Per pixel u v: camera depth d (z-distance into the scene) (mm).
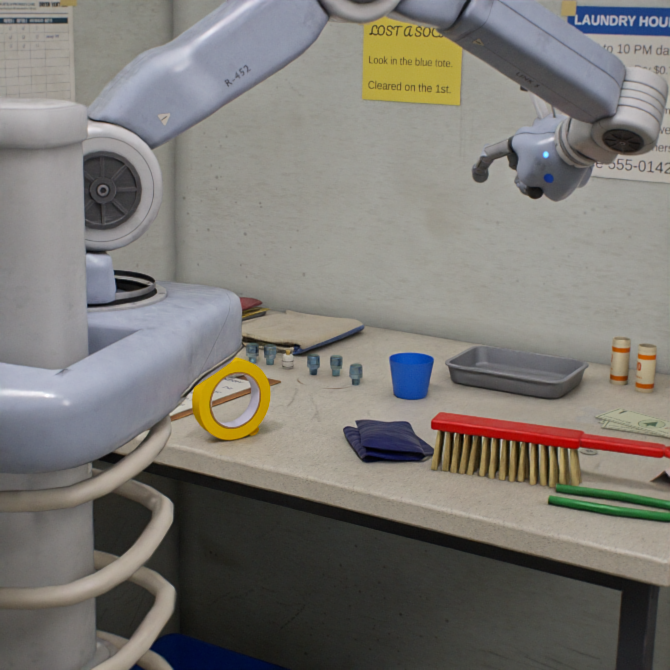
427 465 1771
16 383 971
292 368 2222
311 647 2763
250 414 1869
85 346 1086
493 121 2308
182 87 1171
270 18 1190
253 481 1771
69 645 1113
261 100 2553
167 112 1171
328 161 2501
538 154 1479
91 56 2438
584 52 1326
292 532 2727
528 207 2307
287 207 2571
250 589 2818
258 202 2605
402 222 2444
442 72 2339
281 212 2581
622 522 1589
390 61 2388
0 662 1112
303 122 2513
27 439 961
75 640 1118
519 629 2489
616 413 1999
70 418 969
